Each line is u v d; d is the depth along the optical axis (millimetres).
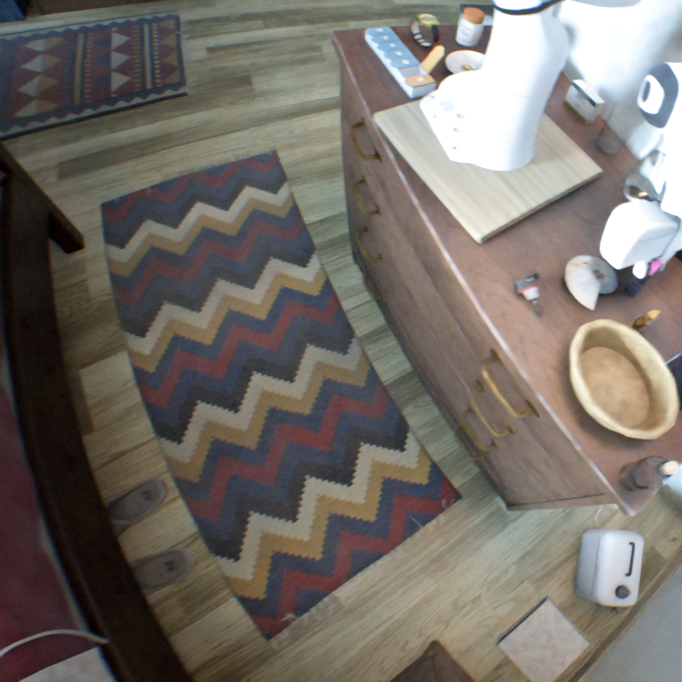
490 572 947
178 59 996
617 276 656
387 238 753
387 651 689
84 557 283
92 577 278
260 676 492
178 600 469
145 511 505
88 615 242
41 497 264
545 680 821
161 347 688
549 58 482
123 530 455
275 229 1044
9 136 500
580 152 739
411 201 528
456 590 872
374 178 681
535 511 1115
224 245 915
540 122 723
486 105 526
